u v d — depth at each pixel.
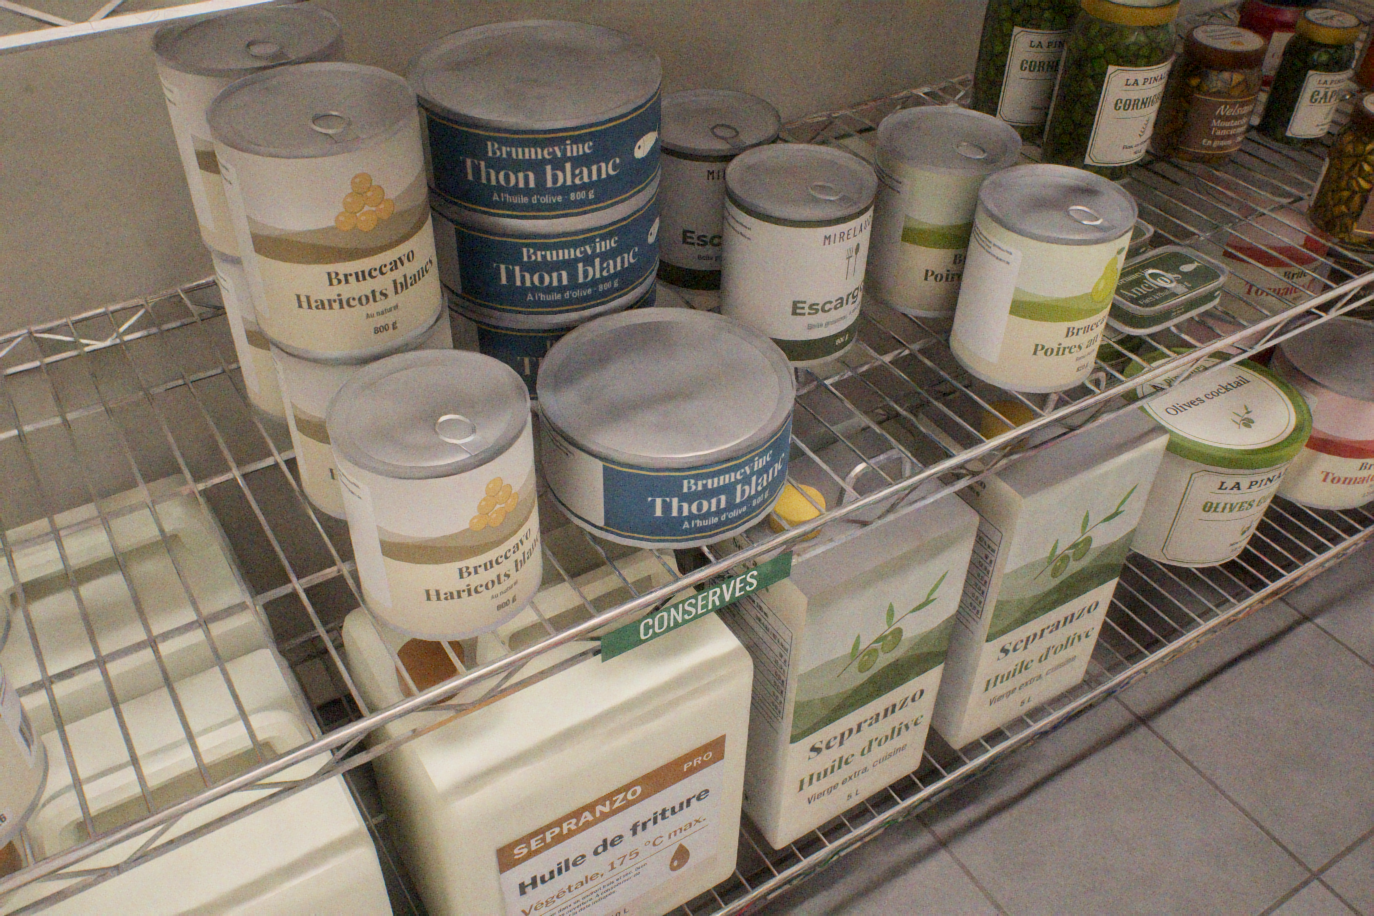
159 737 0.744
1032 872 1.232
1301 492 1.330
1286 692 1.417
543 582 0.850
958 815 1.281
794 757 0.915
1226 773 1.329
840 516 0.725
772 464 0.698
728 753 0.850
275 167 0.561
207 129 0.646
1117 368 1.306
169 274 0.905
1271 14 1.164
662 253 0.891
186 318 0.912
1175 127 1.068
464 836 0.735
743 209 0.777
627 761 0.784
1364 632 1.491
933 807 1.288
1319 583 1.554
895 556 0.833
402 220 0.605
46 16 0.354
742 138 0.845
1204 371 0.888
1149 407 1.206
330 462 0.682
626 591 0.845
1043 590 0.980
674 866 0.898
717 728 0.822
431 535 0.591
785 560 0.713
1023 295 0.775
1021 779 1.317
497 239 0.718
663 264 0.896
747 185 0.793
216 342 0.957
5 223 0.822
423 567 0.606
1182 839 1.265
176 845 0.578
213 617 0.655
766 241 0.778
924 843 1.255
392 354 0.641
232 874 0.675
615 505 0.682
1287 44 1.172
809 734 0.908
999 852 1.249
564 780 0.757
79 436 0.939
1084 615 1.051
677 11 1.017
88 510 0.896
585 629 0.651
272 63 0.627
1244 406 1.211
